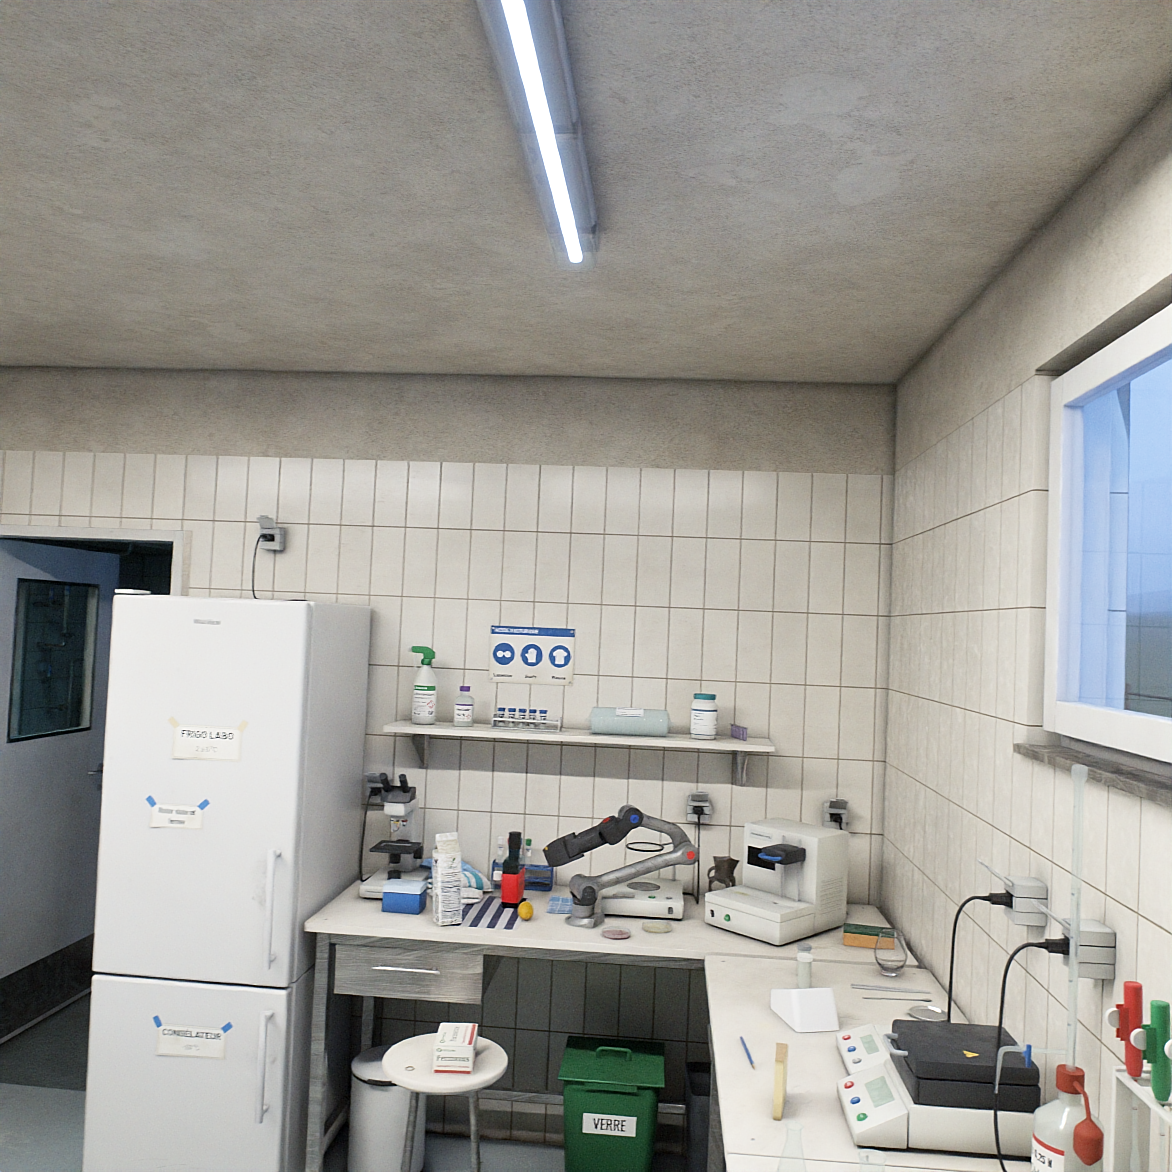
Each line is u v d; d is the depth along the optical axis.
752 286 2.570
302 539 3.644
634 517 3.549
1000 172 1.882
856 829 3.439
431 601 3.595
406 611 3.601
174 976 2.918
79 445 3.731
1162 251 1.583
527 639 3.558
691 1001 3.458
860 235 2.212
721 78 1.606
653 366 3.396
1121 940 1.632
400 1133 3.146
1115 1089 1.346
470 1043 2.637
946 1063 1.767
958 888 2.538
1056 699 2.009
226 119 1.805
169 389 3.712
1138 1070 1.316
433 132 1.826
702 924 3.110
